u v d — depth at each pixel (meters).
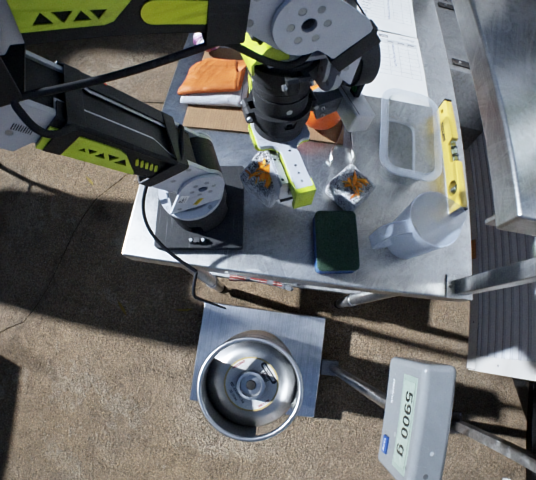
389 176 0.527
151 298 1.315
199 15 0.161
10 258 1.363
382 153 0.539
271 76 0.244
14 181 1.475
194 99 0.550
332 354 1.251
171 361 1.247
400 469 0.433
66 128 0.194
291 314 1.218
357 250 0.461
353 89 0.300
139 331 1.278
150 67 0.178
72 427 1.163
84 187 1.456
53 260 1.360
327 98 0.312
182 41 1.702
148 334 1.275
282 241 0.498
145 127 0.289
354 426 1.171
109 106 0.254
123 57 1.681
